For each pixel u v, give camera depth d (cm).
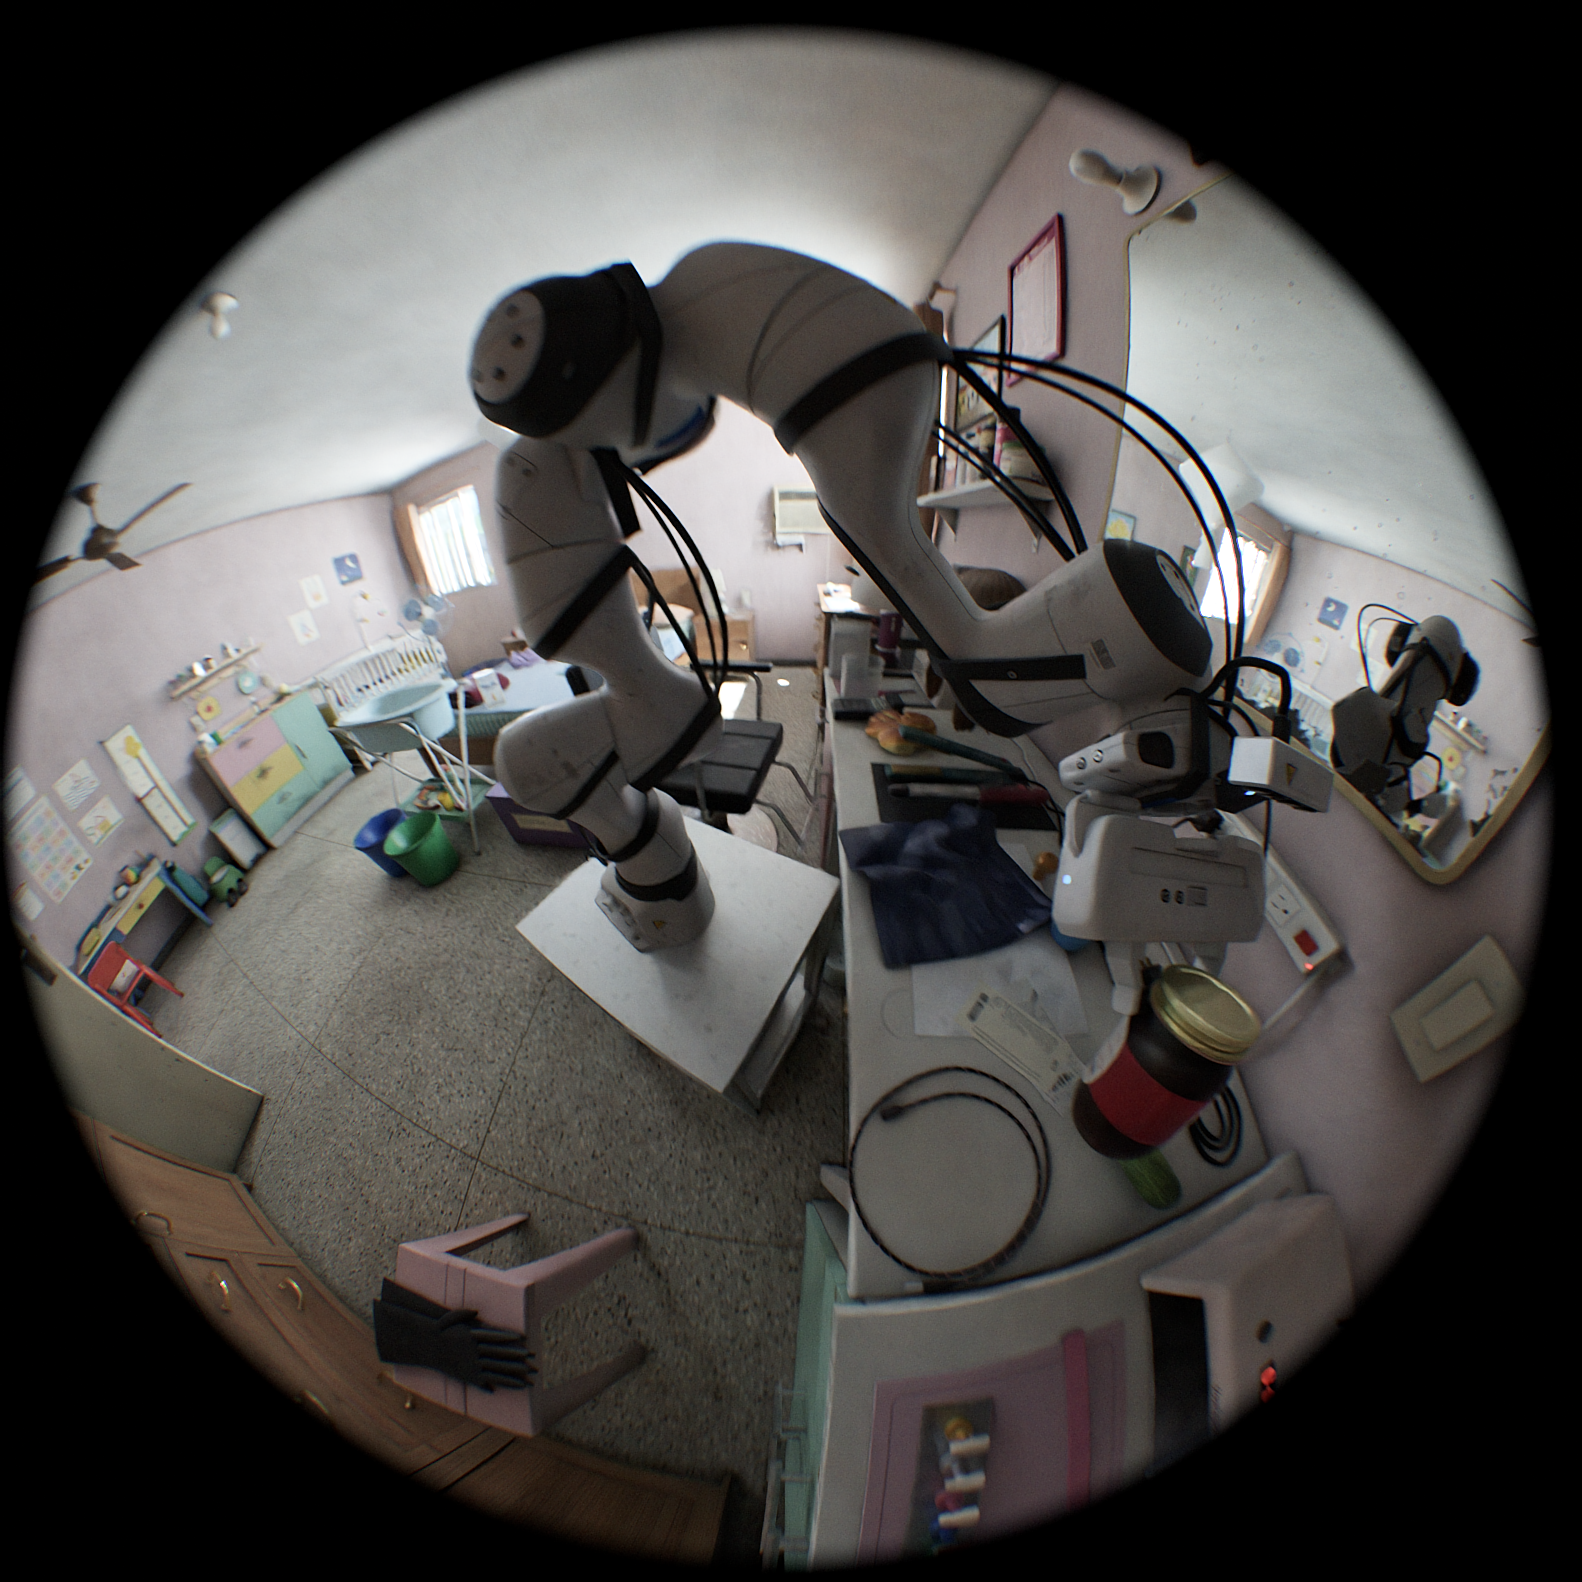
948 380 89.7
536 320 8.4
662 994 47.1
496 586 287.9
